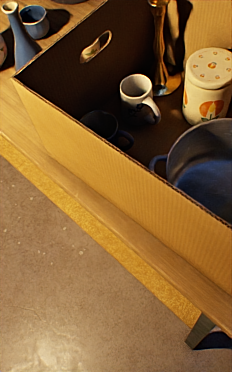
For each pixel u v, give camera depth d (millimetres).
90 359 1424
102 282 1564
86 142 579
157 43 787
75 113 806
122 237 707
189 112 787
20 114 893
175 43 851
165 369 1380
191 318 1227
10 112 900
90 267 1602
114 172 588
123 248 1372
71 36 668
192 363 1381
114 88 873
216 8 708
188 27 789
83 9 1067
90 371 1404
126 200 651
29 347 1469
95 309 1512
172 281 656
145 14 805
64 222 1724
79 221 1447
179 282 653
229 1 679
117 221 725
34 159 822
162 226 616
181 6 763
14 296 1576
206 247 543
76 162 700
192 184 738
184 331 1436
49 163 812
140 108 782
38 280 1599
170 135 807
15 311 1545
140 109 785
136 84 814
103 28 723
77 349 1446
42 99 585
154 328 1453
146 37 857
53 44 646
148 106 791
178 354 1400
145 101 762
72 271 1602
